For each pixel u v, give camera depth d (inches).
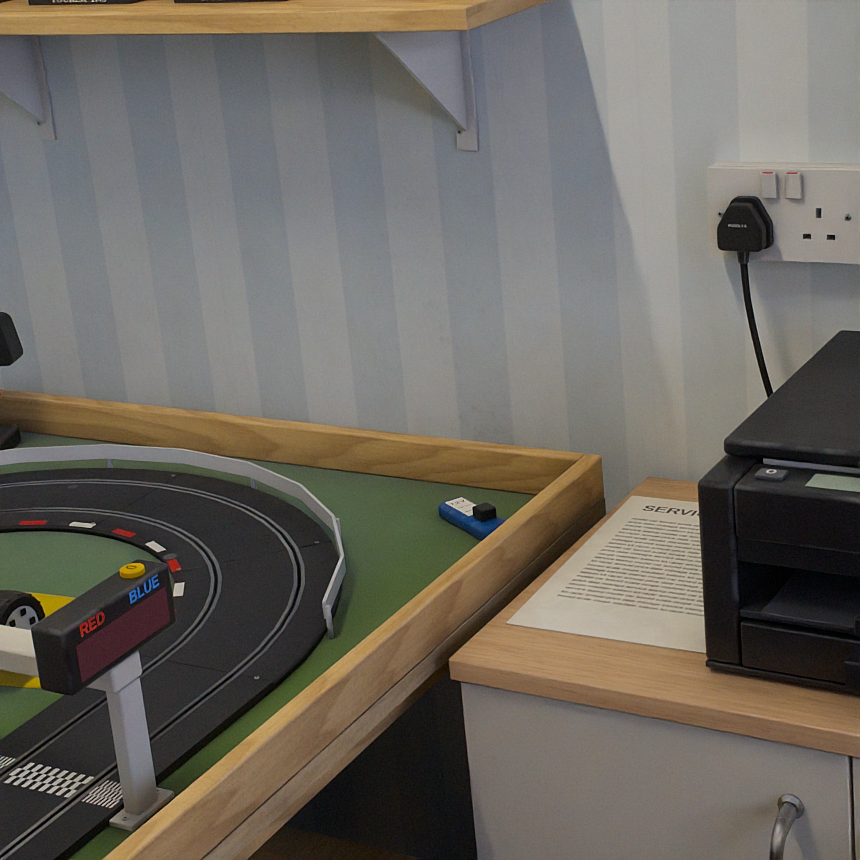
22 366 90.75
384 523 72.01
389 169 76.18
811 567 55.22
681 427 73.36
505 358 76.43
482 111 73.08
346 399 81.35
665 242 70.99
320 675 60.41
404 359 79.04
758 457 57.08
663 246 71.09
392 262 77.66
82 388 89.23
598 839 60.32
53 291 88.02
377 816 88.92
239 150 79.71
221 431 80.51
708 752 56.99
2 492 78.43
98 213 84.95
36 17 72.66
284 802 54.24
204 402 85.61
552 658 59.99
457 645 62.80
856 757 54.46
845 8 64.63
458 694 83.82
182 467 80.12
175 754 55.82
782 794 56.15
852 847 55.73
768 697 56.34
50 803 53.89
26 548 73.14
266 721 54.17
